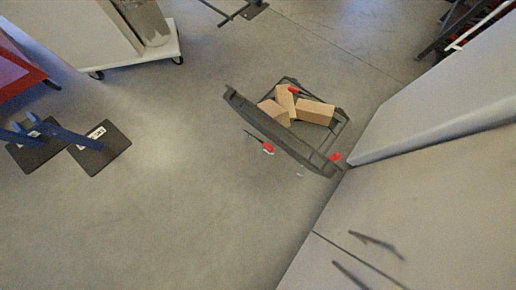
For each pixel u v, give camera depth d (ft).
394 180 1.614
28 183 2.702
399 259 1.063
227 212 2.671
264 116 1.755
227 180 2.854
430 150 1.469
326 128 3.129
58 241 2.433
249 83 3.629
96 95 3.355
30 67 2.751
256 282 2.356
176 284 2.310
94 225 2.526
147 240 2.485
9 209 2.556
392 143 1.939
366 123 3.386
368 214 1.608
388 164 1.884
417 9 4.873
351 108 3.504
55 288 2.239
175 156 2.968
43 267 2.316
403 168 1.618
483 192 0.914
